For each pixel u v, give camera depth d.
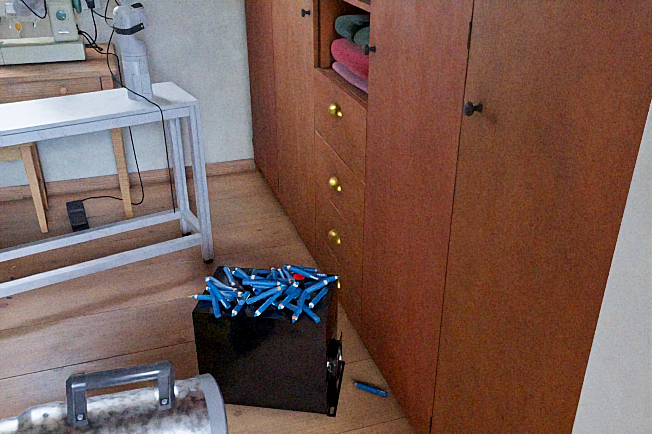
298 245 2.801
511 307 1.169
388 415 1.888
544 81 0.984
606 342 0.739
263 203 3.183
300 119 2.432
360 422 1.864
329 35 2.112
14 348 2.179
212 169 3.482
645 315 0.674
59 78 2.542
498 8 1.074
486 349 1.283
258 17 2.888
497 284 1.205
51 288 2.506
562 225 0.992
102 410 1.430
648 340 0.676
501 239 1.168
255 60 3.094
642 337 0.683
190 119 2.363
